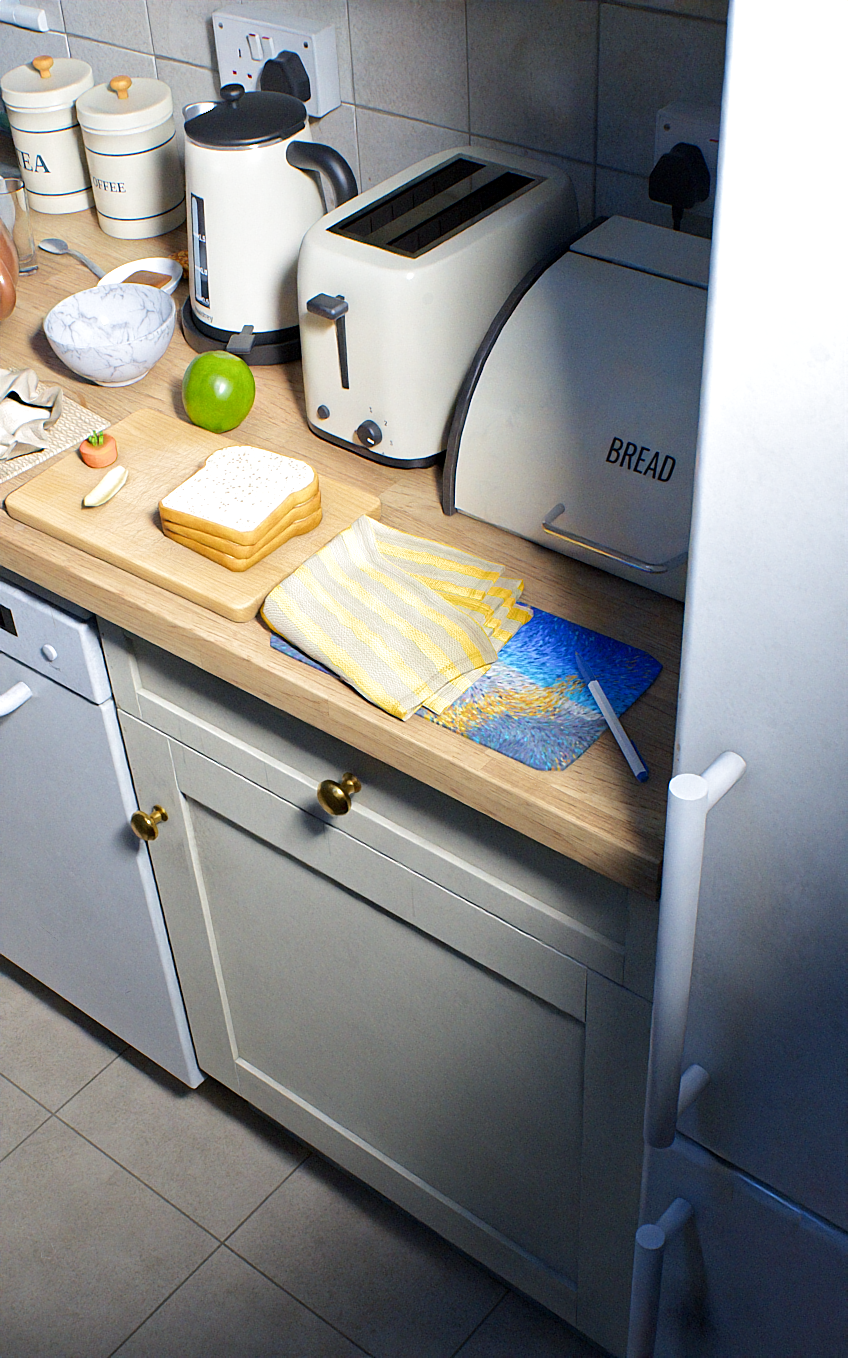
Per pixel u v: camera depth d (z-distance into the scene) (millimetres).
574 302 1392
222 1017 1889
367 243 1451
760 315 797
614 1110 1436
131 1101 2188
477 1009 1510
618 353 1354
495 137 1667
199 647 1406
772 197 757
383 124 1755
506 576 1409
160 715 1577
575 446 1365
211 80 1887
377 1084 1738
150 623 1438
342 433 1552
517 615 1349
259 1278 1985
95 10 1948
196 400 1573
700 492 887
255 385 1673
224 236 1629
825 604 872
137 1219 2060
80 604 1502
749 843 1019
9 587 1616
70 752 1738
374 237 1457
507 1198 1688
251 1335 1934
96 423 1644
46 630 1607
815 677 906
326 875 1556
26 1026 2296
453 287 1432
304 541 1443
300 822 1515
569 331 1381
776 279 780
